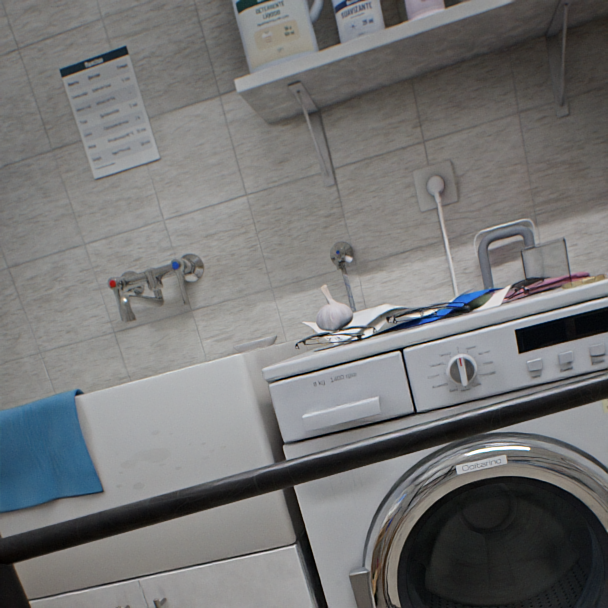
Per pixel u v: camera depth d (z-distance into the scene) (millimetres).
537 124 1480
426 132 1506
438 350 1066
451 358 1068
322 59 1266
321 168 1545
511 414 508
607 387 513
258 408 1146
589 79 1446
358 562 1193
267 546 1211
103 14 1497
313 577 1271
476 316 1047
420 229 1568
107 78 1532
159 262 1647
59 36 1519
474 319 1048
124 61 1518
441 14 1226
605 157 1487
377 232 1578
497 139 1497
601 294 1020
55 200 1627
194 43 1497
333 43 1471
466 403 1093
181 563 1238
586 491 1067
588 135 1477
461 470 1075
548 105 1467
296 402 1113
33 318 1719
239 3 1304
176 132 1555
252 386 1137
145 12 1488
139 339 1709
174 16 1485
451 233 1564
